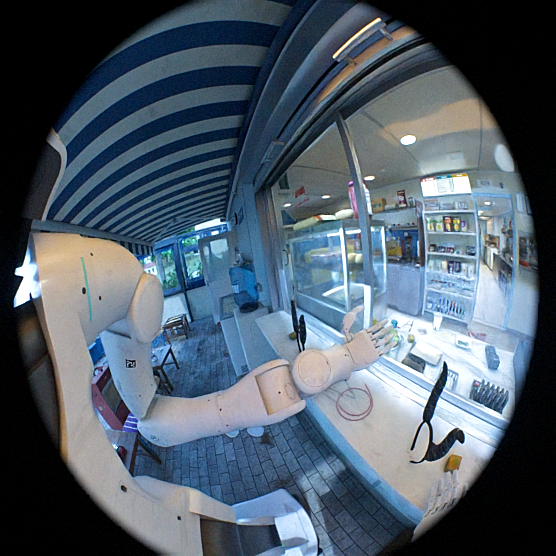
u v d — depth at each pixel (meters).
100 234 1.049
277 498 0.391
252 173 0.930
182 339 3.257
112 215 1.027
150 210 1.586
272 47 0.237
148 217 1.736
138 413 0.152
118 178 0.661
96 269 0.069
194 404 0.219
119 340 0.128
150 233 2.402
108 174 0.527
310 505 0.435
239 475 0.723
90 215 0.681
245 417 0.206
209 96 0.505
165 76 0.207
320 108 0.316
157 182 1.124
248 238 1.958
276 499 0.385
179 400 0.230
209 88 0.441
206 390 1.740
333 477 0.612
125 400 0.140
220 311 1.988
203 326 3.862
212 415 0.205
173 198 1.660
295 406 0.210
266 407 0.223
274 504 0.355
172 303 4.077
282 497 0.395
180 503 0.053
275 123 0.475
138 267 0.148
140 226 1.836
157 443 0.169
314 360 0.251
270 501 0.374
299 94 0.316
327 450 0.857
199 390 1.735
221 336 3.210
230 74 0.390
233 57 0.274
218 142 1.029
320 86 0.262
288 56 0.191
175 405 0.215
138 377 0.159
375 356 0.279
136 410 0.150
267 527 0.153
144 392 0.169
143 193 1.134
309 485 0.599
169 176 1.156
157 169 0.939
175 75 0.238
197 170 1.329
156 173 0.981
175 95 0.370
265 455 0.913
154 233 2.536
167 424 0.178
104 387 0.766
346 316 0.331
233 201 2.579
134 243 2.170
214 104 0.589
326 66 0.179
